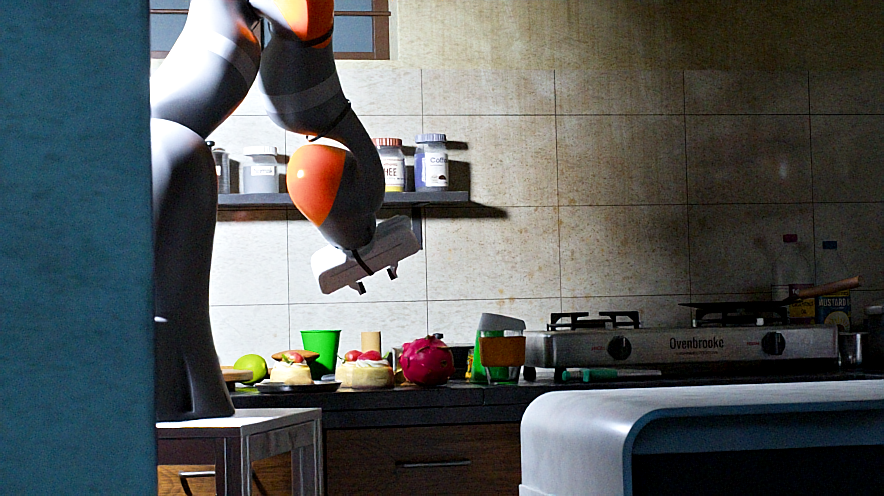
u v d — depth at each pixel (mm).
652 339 3070
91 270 959
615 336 3056
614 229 3577
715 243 3620
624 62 3601
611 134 3587
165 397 2315
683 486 1927
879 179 3703
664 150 3608
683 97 3623
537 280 3538
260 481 2811
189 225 2359
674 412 1544
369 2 3638
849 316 3565
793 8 3684
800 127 3673
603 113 3585
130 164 966
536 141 3553
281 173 3443
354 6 3631
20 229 952
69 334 954
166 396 2317
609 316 3280
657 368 3557
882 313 3057
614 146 3587
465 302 3505
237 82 2499
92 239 960
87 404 954
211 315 3400
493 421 2870
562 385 2898
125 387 959
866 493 1975
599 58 3590
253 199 3304
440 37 3523
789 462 1956
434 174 3407
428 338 2962
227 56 2488
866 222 3692
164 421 2318
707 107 3633
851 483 1971
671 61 3622
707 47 3640
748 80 3654
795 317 3510
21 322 949
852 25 3709
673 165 3611
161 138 2363
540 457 1811
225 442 2203
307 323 3437
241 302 3413
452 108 3521
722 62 3645
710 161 3628
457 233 3509
